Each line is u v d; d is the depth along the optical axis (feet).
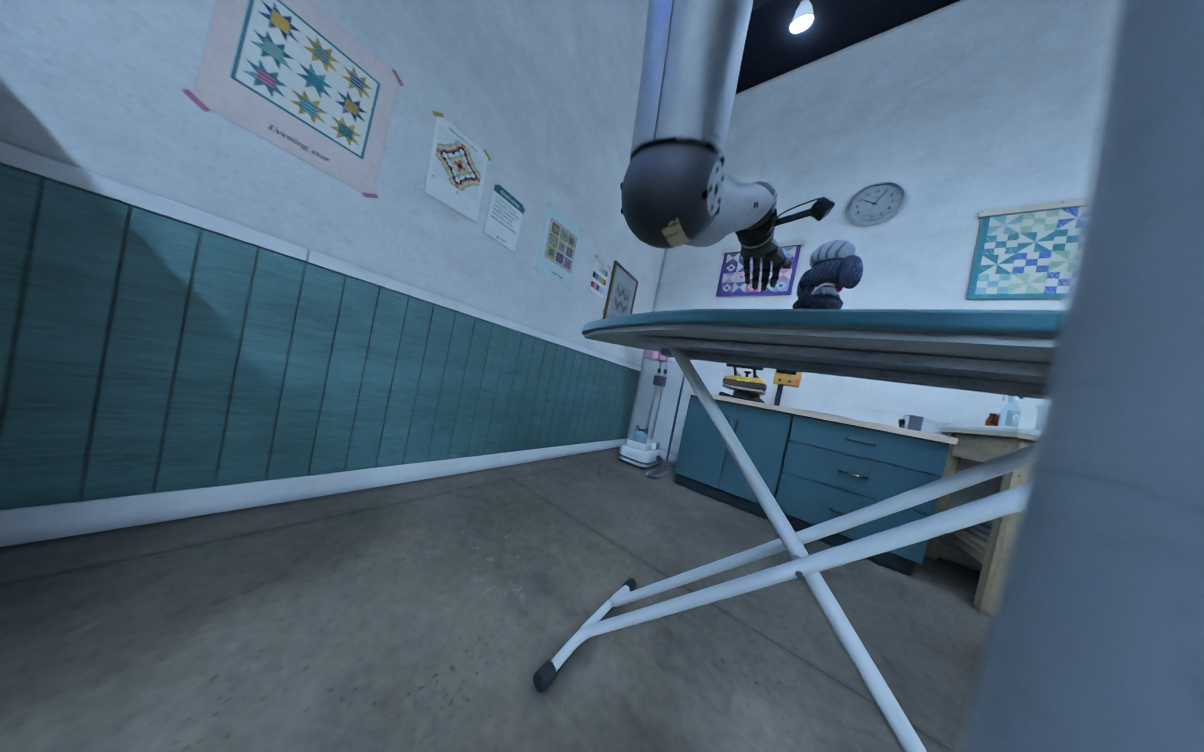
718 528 5.095
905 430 4.784
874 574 4.505
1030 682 0.245
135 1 2.167
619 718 1.862
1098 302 0.259
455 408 4.938
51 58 1.966
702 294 9.475
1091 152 5.152
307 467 3.498
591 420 8.461
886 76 7.141
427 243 4.163
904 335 1.168
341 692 1.702
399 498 3.985
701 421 6.942
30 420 2.122
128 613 1.866
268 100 2.781
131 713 1.420
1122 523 0.210
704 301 9.407
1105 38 5.161
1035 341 0.963
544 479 5.771
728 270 9.003
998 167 5.847
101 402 2.347
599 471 6.999
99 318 2.278
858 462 5.145
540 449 6.855
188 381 2.686
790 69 8.519
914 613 3.655
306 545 2.791
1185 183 0.210
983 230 5.862
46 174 2.009
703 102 0.659
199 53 2.435
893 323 1.161
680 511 5.524
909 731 1.357
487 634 2.264
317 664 1.819
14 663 1.496
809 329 1.373
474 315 4.904
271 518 3.061
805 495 5.557
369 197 3.545
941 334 1.103
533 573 3.053
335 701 1.653
